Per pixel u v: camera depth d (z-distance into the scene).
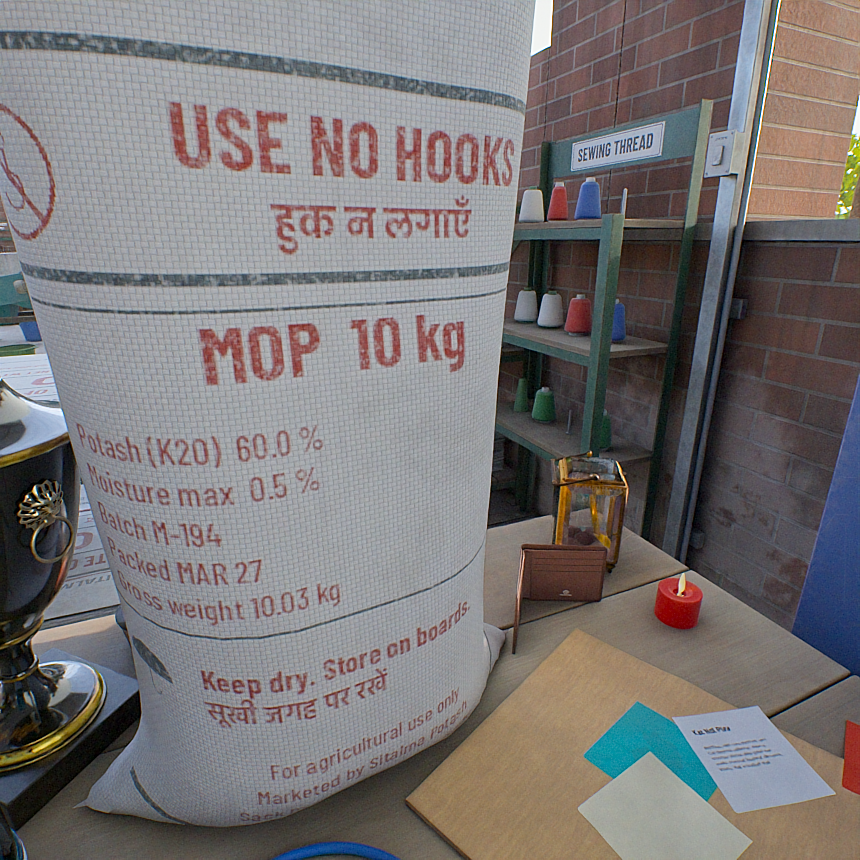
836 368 1.237
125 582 0.269
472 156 0.261
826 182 1.742
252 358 0.231
